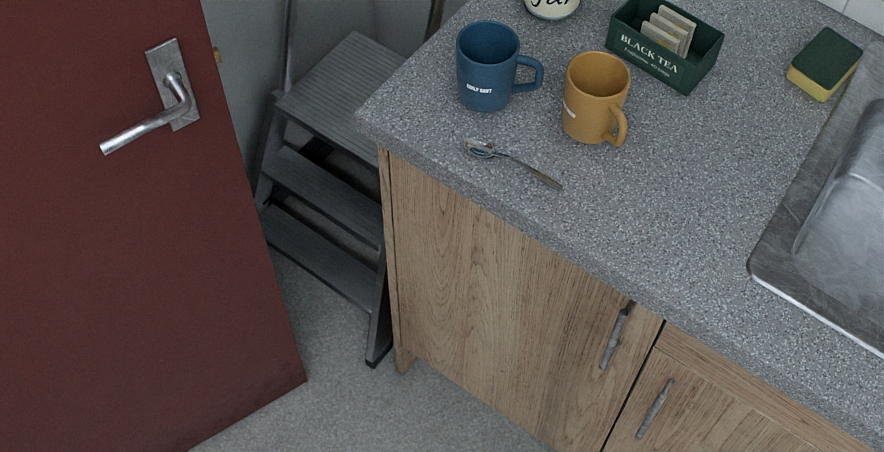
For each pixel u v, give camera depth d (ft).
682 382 4.099
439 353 5.726
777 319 3.427
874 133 4.255
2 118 3.177
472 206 4.157
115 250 4.136
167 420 5.627
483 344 5.195
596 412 4.908
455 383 6.468
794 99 4.039
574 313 4.273
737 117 3.970
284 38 5.565
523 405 5.482
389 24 6.981
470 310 4.974
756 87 4.071
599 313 4.128
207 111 3.847
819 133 3.933
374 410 6.346
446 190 4.201
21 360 4.279
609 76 3.811
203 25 3.475
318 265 6.360
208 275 4.746
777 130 3.936
